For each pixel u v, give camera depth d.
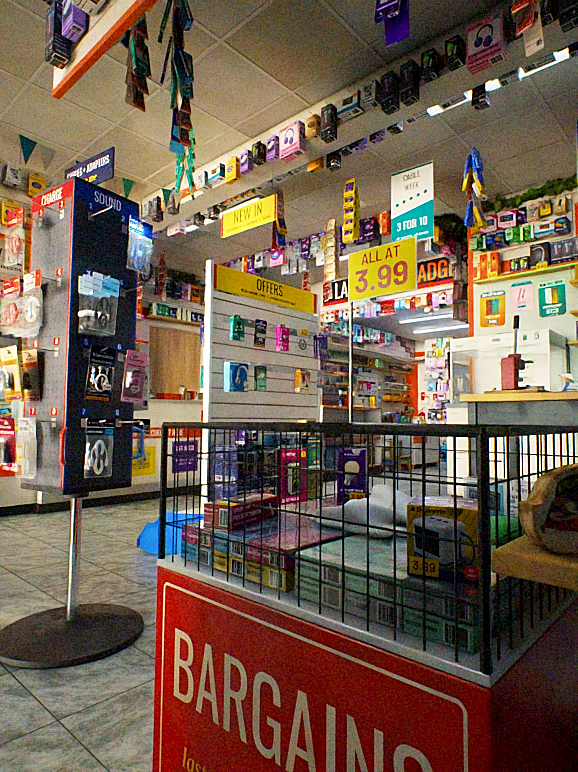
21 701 1.299
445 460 9.041
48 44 1.952
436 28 2.721
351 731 0.580
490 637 0.483
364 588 0.614
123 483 1.736
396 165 4.187
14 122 3.625
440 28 2.720
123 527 3.369
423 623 0.531
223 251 6.381
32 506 3.894
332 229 4.905
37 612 1.891
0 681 1.396
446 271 6.305
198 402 4.885
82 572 2.383
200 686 0.771
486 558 0.487
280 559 0.711
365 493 1.099
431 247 5.410
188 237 5.897
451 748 0.499
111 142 3.877
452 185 4.533
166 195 4.020
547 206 4.344
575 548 0.470
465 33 2.671
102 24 1.822
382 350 10.060
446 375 9.981
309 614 0.631
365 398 10.661
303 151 3.379
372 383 10.876
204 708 0.761
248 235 5.816
